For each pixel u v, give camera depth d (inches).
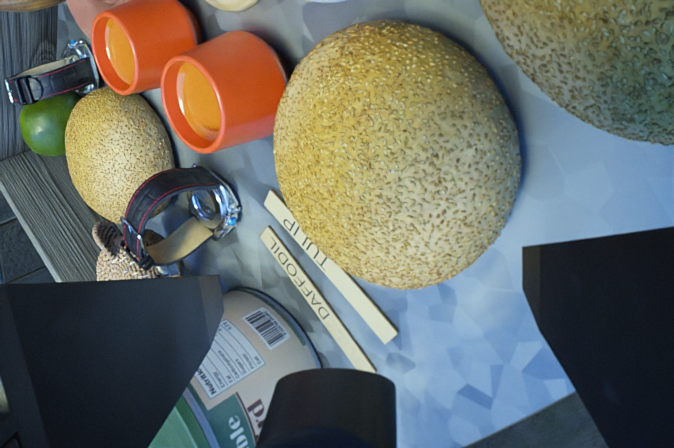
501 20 5.62
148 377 4.10
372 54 7.95
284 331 15.03
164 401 4.25
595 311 2.60
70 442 3.36
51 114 21.62
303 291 14.46
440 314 10.45
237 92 11.29
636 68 4.06
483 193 7.10
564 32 4.70
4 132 26.06
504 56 7.47
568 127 6.84
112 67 15.57
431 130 7.21
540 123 7.27
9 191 26.18
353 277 12.65
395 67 7.61
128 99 17.98
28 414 3.08
